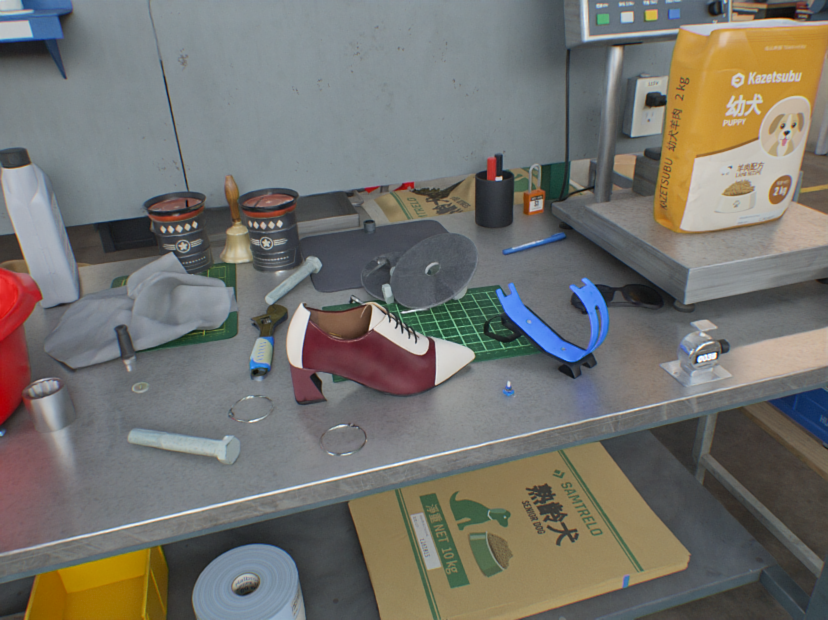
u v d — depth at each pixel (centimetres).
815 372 87.5
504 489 158.9
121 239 363.4
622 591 136.8
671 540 143.0
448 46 130.1
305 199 188.9
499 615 128.8
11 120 114.7
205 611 122.9
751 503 163.4
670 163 103.0
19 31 96.9
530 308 105.0
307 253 127.9
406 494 158.8
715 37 92.5
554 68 138.2
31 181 104.0
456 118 137.0
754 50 93.5
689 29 104.0
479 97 136.4
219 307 108.8
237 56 120.3
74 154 119.8
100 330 103.4
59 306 113.0
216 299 110.0
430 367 85.6
